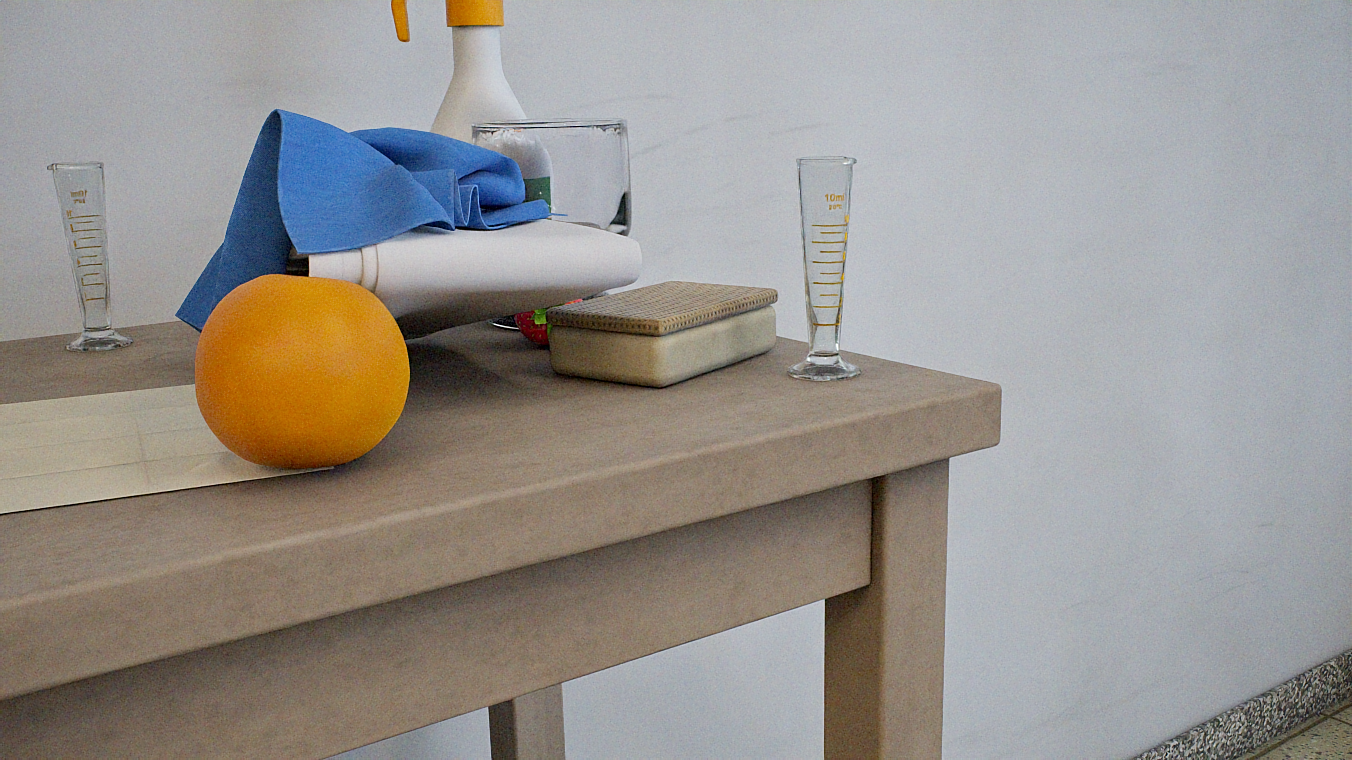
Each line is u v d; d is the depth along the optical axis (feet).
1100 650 4.877
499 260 1.611
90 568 1.178
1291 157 5.066
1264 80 4.870
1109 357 4.603
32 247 2.531
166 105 2.630
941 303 4.053
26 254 2.527
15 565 1.190
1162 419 4.857
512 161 1.792
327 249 1.514
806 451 1.622
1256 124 4.889
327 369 1.357
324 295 1.391
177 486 1.413
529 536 1.404
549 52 3.112
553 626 1.531
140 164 2.620
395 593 1.322
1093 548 4.741
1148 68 4.455
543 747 2.943
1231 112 4.782
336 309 1.385
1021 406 4.365
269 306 1.369
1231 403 5.114
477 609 1.466
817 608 3.962
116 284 2.632
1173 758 5.255
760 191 3.559
